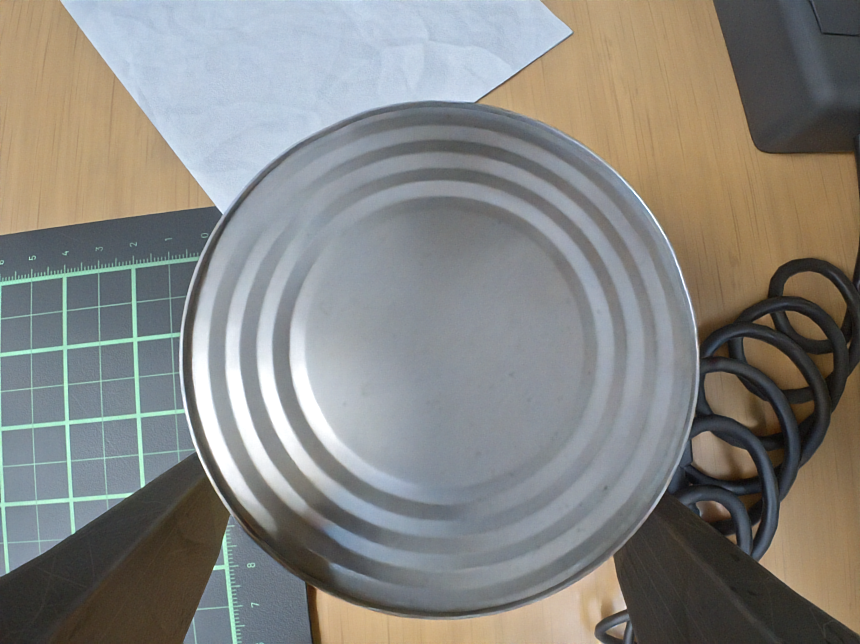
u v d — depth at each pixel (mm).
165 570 69
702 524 77
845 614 167
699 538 73
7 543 158
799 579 169
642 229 79
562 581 71
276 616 158
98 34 189
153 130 185
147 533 64
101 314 171
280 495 71
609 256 78
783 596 62
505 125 81
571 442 74
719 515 171
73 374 167
